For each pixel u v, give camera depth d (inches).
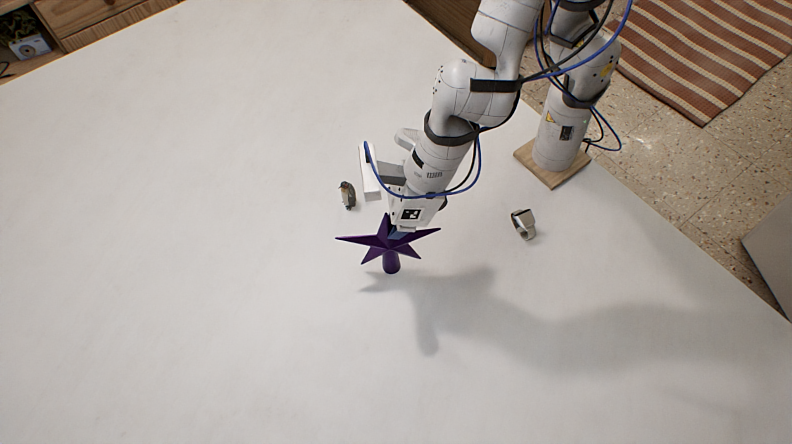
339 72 53.47
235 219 45.20
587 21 36.45
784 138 84.85
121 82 53.43
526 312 40.55
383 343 39.60
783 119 86.77
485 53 90.38
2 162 48.75
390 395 37.72
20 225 45.36
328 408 37.37
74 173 47.96
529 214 42.39
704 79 91.14
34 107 52.01
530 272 42.19
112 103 52.06
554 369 38.38
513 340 39.50
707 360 38.46
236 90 52.56
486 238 43.78
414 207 33.36
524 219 42.24
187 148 49.09
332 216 45.14
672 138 85.33
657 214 44.56
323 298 41.47
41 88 53.26
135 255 43.70
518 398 37.43
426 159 30.41
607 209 44.90
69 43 66.68
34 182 47.56
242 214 45.43
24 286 42.53
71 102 52.24
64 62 55.02
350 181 46.88
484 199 45.66
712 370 38.10
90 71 54.29
